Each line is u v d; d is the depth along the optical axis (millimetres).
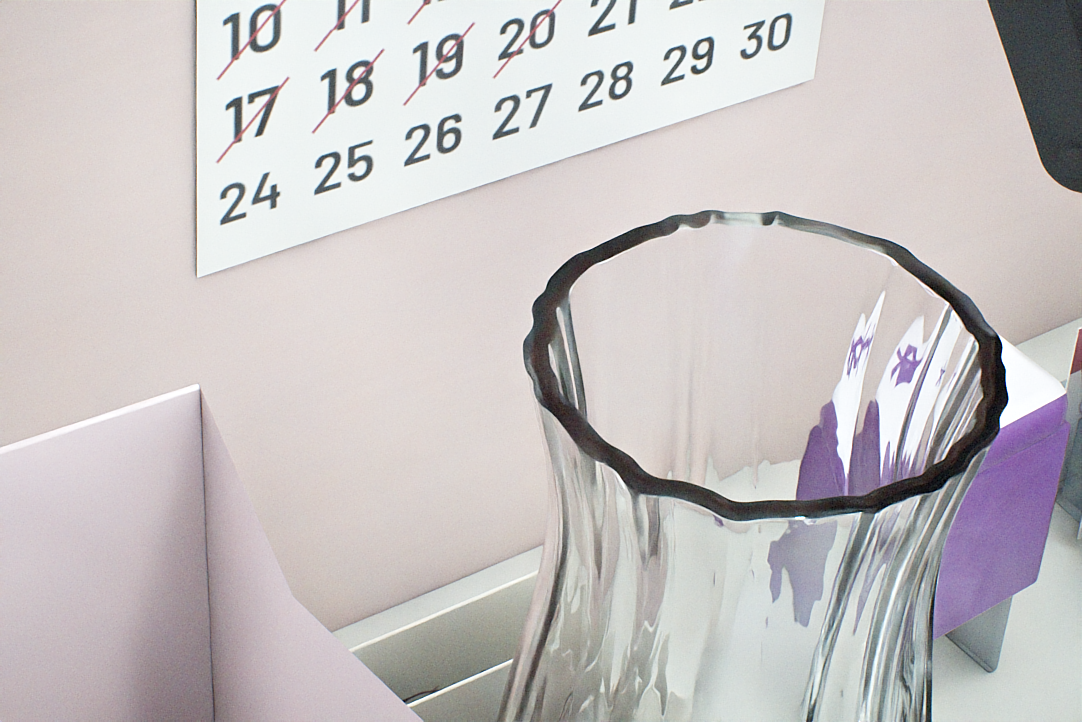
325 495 614
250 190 550
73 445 382
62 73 509
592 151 600
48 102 511
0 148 511
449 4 551
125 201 535
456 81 564
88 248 537
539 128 585
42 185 521
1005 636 648
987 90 663
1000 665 641
